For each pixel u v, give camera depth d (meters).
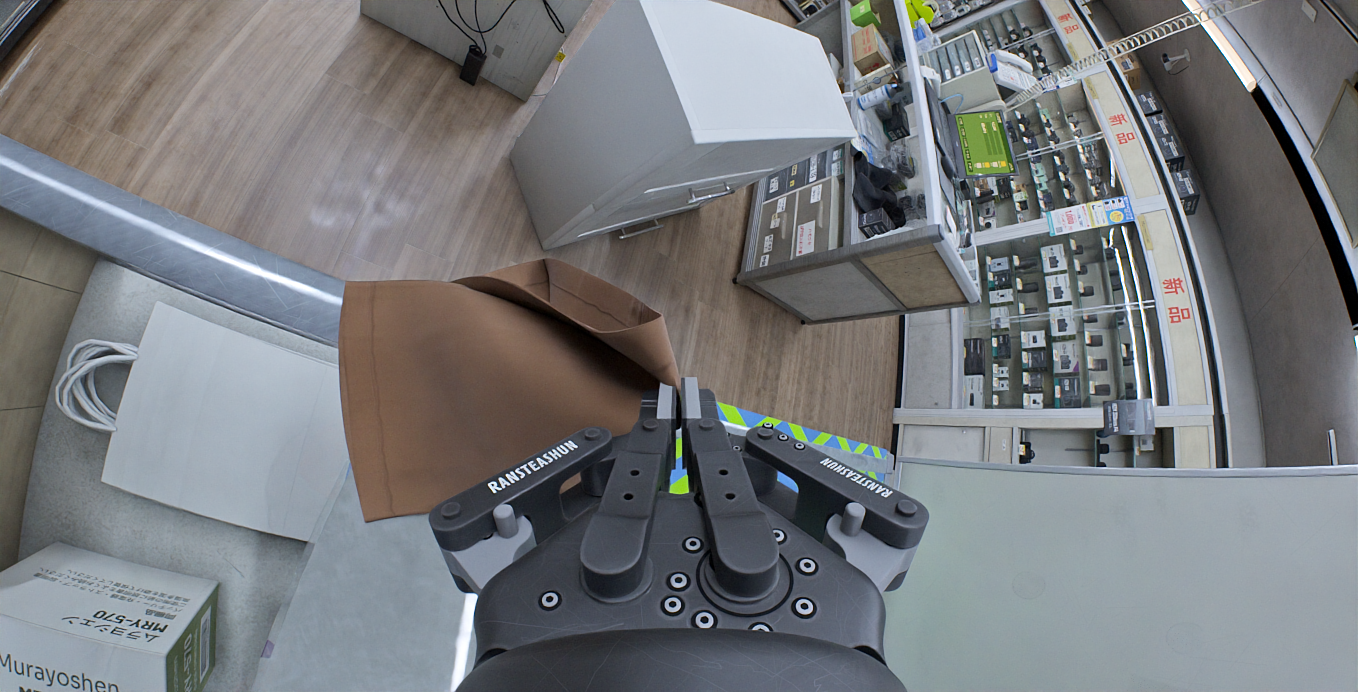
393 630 0.195
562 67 1.331
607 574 0.063
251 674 0.274
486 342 0.198
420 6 0.864
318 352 0.407
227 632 0.271
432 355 0.212
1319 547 0.143
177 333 0.278
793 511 0.112
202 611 0.234
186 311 0.302
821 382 2.185
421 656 0.202
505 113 1.182
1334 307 0.595
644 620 0.062
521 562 0.073
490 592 0.065
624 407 0.173
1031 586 0.418
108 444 0.223
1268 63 0.682
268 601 0.315
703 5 0.716
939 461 0.613
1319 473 0.166
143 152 0.514
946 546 0.547
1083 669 0.312
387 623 0.194
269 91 0.722
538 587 0.067
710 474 0.095
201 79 0.596
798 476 0.104
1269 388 1.084
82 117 0.393
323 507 0.364
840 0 1.854
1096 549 0.367
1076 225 2.099
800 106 0.906
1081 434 2.025
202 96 0.603
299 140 0.784
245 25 0.655
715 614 0.063
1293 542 0.170
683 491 0.364
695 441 0.118
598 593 0.066
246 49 0.667
